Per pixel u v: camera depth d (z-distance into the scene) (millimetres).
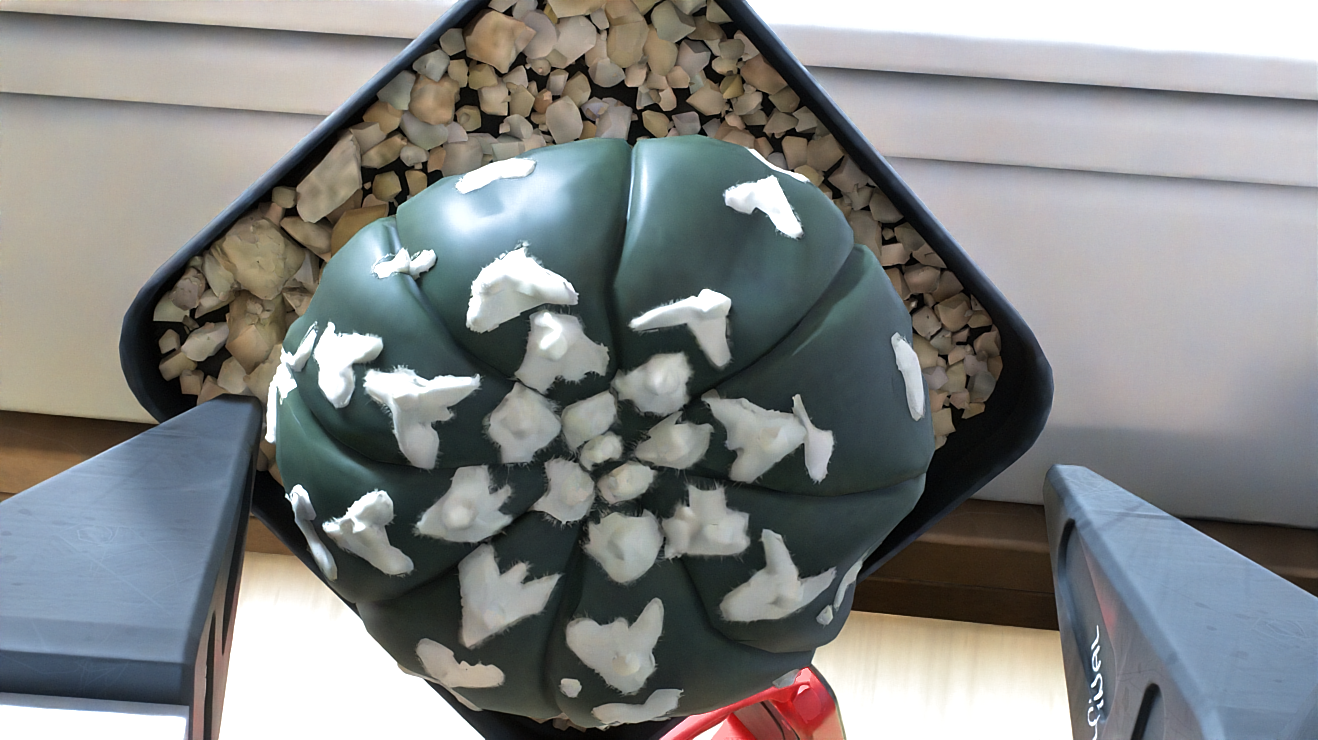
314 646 497
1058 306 492
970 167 464
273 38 462
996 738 476
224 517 212
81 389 579
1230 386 507
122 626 188
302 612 501
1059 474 248
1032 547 565
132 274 533
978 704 480
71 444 598
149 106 486
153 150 492
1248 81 427
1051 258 479
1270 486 538
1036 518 569
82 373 572
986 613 595
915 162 465
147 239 520
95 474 218
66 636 186
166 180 501
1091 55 428
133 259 528
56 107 489
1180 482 542
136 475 218
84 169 502
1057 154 452
